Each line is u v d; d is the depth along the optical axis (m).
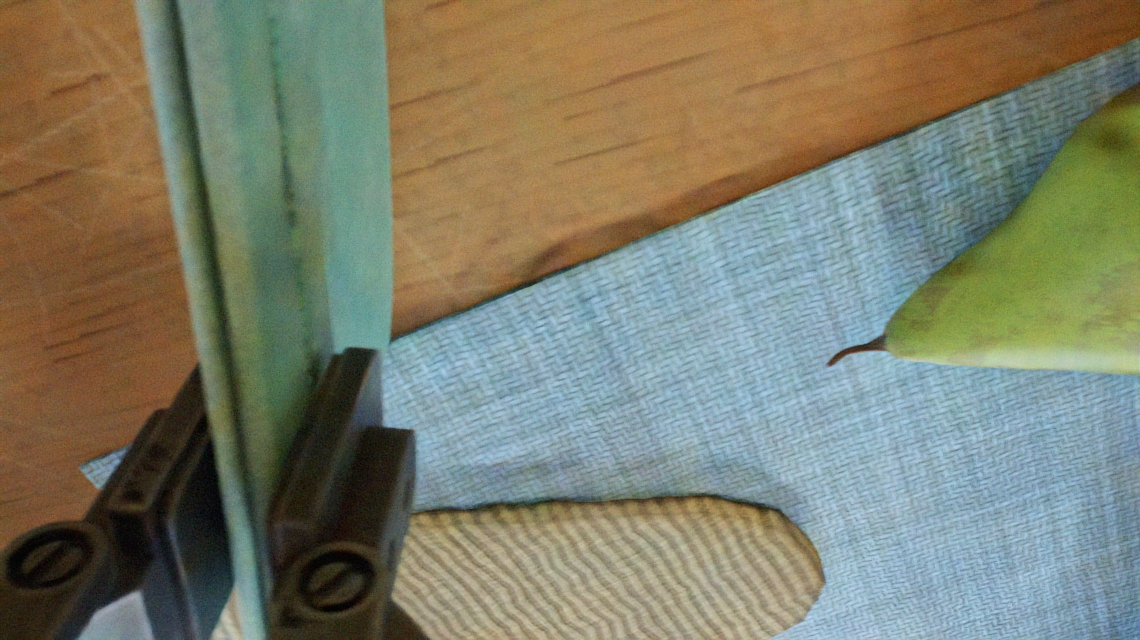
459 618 0.260
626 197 0.202
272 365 0.113
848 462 0.241
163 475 0.113
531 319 0.215
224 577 0.132
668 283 0.212
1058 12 0.185
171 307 0.213
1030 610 0.273
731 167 0.199
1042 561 0.263
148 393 0.225
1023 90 0.191
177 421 0.121
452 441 0.233
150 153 0.193
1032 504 0.251
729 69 0.188
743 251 0.208
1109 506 0.253
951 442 0.239
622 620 0.262
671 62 0.187
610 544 0.246
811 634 0.275
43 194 0.197
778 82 0.190
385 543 0.119
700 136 0.196
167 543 0.113
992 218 0.206
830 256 0.209
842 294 0.215
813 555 0.254
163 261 0.206
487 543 0.245
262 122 0.103
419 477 0.239
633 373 0.224
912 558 0.260
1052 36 0.187
